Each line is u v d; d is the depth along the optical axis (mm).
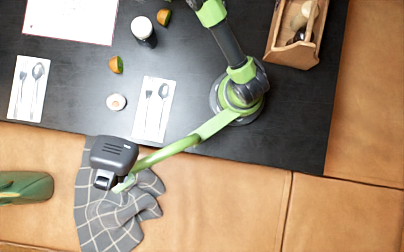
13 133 1377
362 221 1411
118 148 644
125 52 1109
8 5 1104
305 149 1113
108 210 1283
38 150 1380
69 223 1366
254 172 1405
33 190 1219
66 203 1371
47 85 1093
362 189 1418
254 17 1132
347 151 1427
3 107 1084
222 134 1106
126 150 644
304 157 1111
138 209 1277
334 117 1433
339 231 1408
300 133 1115
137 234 1340
